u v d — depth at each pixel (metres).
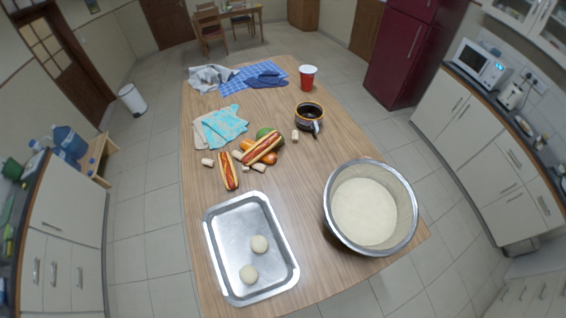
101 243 1.153
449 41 1.127
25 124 0.779
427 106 1.433
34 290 0.388
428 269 1.005
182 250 1.211
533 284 0.418
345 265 0.409
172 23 3.188
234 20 2.925
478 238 1.038
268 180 0.552
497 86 0.819
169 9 2.881
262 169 0.550
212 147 0.620
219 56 2.912
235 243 0.454
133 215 1.366
